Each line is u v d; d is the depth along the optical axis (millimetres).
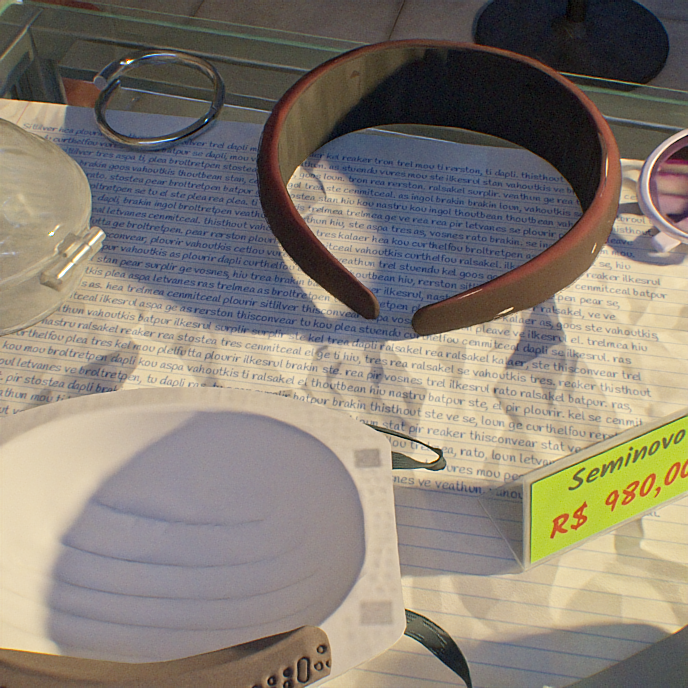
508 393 360
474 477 336
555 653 296
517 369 367
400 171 439
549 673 292
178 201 427
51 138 455
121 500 312
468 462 340
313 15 2251
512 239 411
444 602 307
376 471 285
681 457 316
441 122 456
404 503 330
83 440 303
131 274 399
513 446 345
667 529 323
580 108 403
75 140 454
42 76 556
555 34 2131
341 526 282
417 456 342
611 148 391
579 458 297
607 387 361
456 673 264
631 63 2082
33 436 296
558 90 410
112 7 2273
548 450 343
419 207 424
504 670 293
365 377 364
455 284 395
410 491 333
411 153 447
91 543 309
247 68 506
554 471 295
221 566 309
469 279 397
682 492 327
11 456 293
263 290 393
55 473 302
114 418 303
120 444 306
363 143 452
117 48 518
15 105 471
